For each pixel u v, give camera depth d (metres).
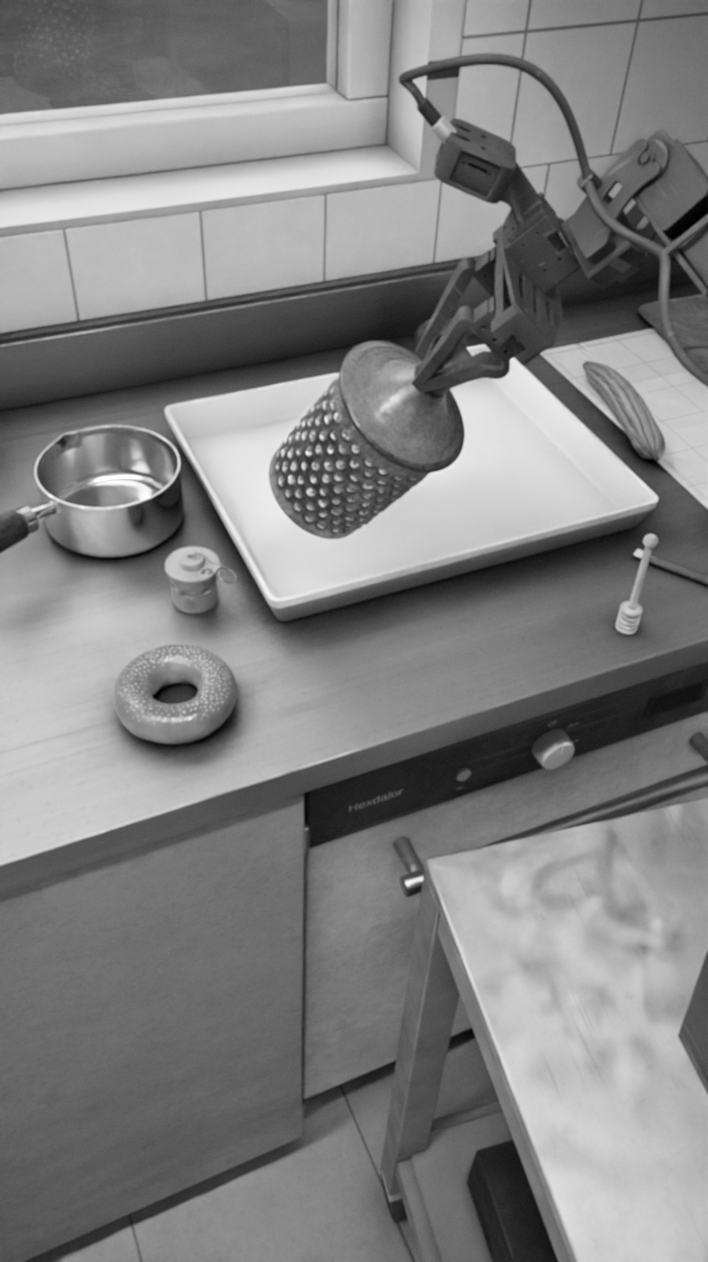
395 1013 1.389
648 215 0.672
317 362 1.324
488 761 1.062
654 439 1.179
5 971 0.890
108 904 0.887
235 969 1.050
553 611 1.012
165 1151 1.268
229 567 1.038
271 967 1.078
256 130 1.235
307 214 1.228
